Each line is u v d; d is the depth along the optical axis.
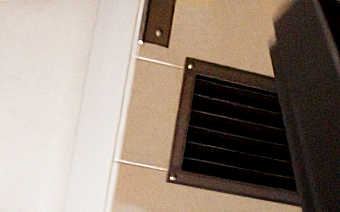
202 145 0.710
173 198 0.697
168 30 0.699
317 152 0.051
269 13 0.727
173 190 0.697
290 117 0.060
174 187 0.698
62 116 0.962
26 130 0.950
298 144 0.056
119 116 0.706
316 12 0.063
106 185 0.703
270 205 0.722
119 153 0.687
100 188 0.728
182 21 0.704
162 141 0.696
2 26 0.945
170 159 0.696
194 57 0.706
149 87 0.694
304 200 0.051
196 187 0.701
